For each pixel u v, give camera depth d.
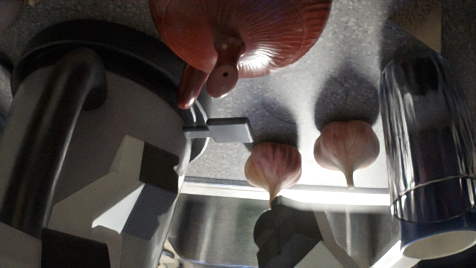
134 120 0.233
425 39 0.196
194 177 0.420
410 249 0.311
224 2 0.130
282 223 0.105
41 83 0.225
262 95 0.294
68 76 0.155
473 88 0.255
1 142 0.219
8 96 0.322
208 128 0.265
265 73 0.164
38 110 0.145
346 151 0.294
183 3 0.134
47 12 0.233
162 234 0.249
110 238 0.063
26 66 0.258
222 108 0.312
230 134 0.268
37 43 0.235
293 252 0.101
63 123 0.148
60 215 0.060
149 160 0.088
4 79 0.300
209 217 0.775
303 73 0.269
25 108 0.218
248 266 0.725
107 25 0.238
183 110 0.274
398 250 0.582
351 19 0.223
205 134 0.272
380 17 0.218
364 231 0.730
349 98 0.286
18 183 0.127
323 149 0.304
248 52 0.145
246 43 0.141
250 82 0.283
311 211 0.109
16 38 0.255
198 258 0.732
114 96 0.229
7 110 0.344
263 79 0.279
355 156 0.294
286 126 0.325
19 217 0.122
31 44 0.241
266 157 0.329
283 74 0.272
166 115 0.255
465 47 0.223
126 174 0.080
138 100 0.239
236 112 0.315
